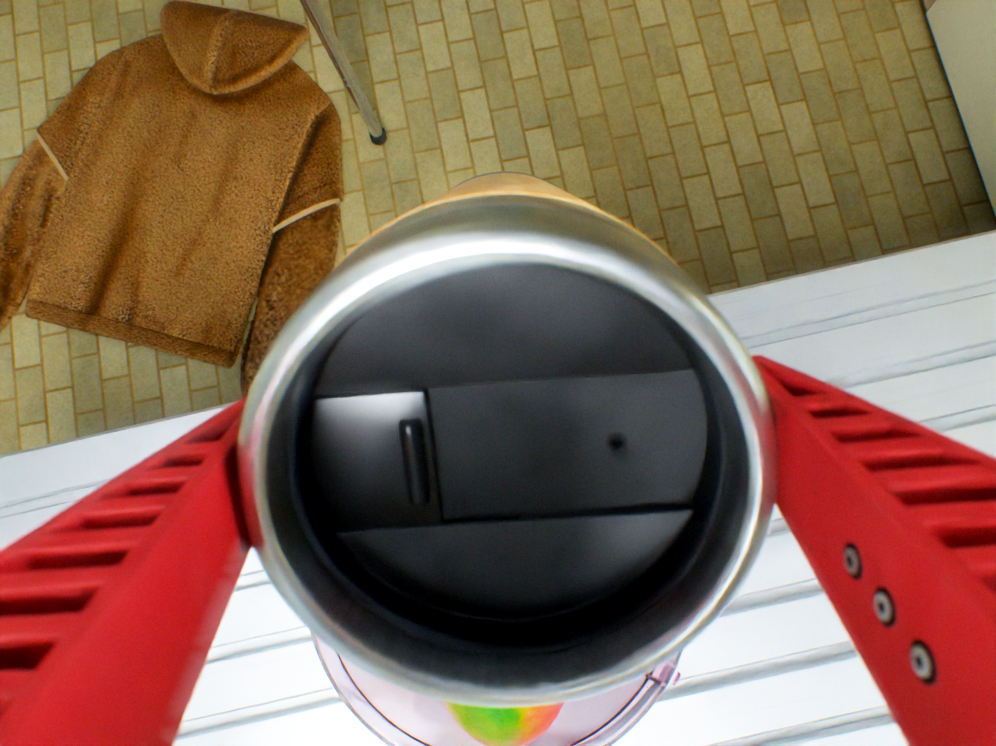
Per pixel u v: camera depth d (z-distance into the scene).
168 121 1.474
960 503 0.083
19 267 1.438
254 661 0.491
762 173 1.427
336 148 1.451
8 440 1.395
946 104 1.437
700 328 0.101
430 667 0.126
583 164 1.446
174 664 0.091
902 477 0.090
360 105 1.337
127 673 0.080
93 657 0.074
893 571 0.082
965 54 1.273
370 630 0.125
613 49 1.488
